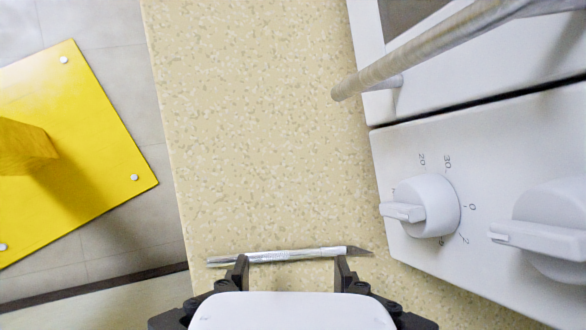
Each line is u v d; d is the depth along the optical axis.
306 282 0.327
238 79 0.317
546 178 0.169
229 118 0.315
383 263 0.343
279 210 0.323
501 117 0.187
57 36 1.116
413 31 0.241
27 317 0.919
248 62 0.319
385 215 0.250
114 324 0.770
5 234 1.069
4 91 1.073
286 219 0.324
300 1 0.330
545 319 0.184
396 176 0.292
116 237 1.144
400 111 0.271
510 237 0.151
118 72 1.152
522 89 0.182
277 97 0.324
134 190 1.145
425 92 0.241
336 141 0.335
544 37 0.158
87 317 0.840
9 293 1.080
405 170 0.279
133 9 1.164
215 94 0.313
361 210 0.339
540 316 0.186
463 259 0.234
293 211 0.326
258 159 0.320
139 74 1.165
